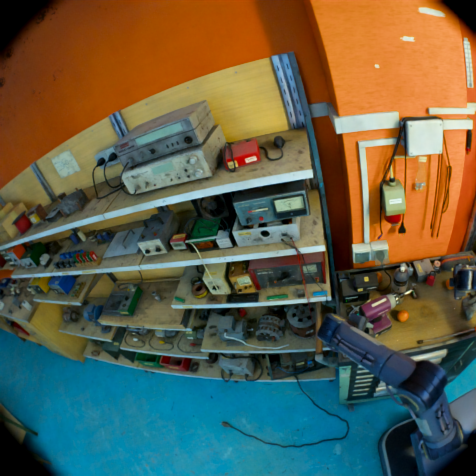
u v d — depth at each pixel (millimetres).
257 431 1582
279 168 817
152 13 780
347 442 1325
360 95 749
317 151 1098
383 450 1035
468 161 984
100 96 1059
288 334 1509
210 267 1316
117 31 831
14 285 2434
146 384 2100
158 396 1984
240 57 906
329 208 1339
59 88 1019
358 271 1227
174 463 1478
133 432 1736
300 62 887
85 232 1696
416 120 716
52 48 854
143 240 1148
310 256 1133
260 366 1763
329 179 1229
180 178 915
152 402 1947
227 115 1058
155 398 1973
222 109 1041
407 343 895
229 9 764
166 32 844
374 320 915
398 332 946
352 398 1335
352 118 793
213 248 1116
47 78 972
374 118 775
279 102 989
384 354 498
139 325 1620
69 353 2300
